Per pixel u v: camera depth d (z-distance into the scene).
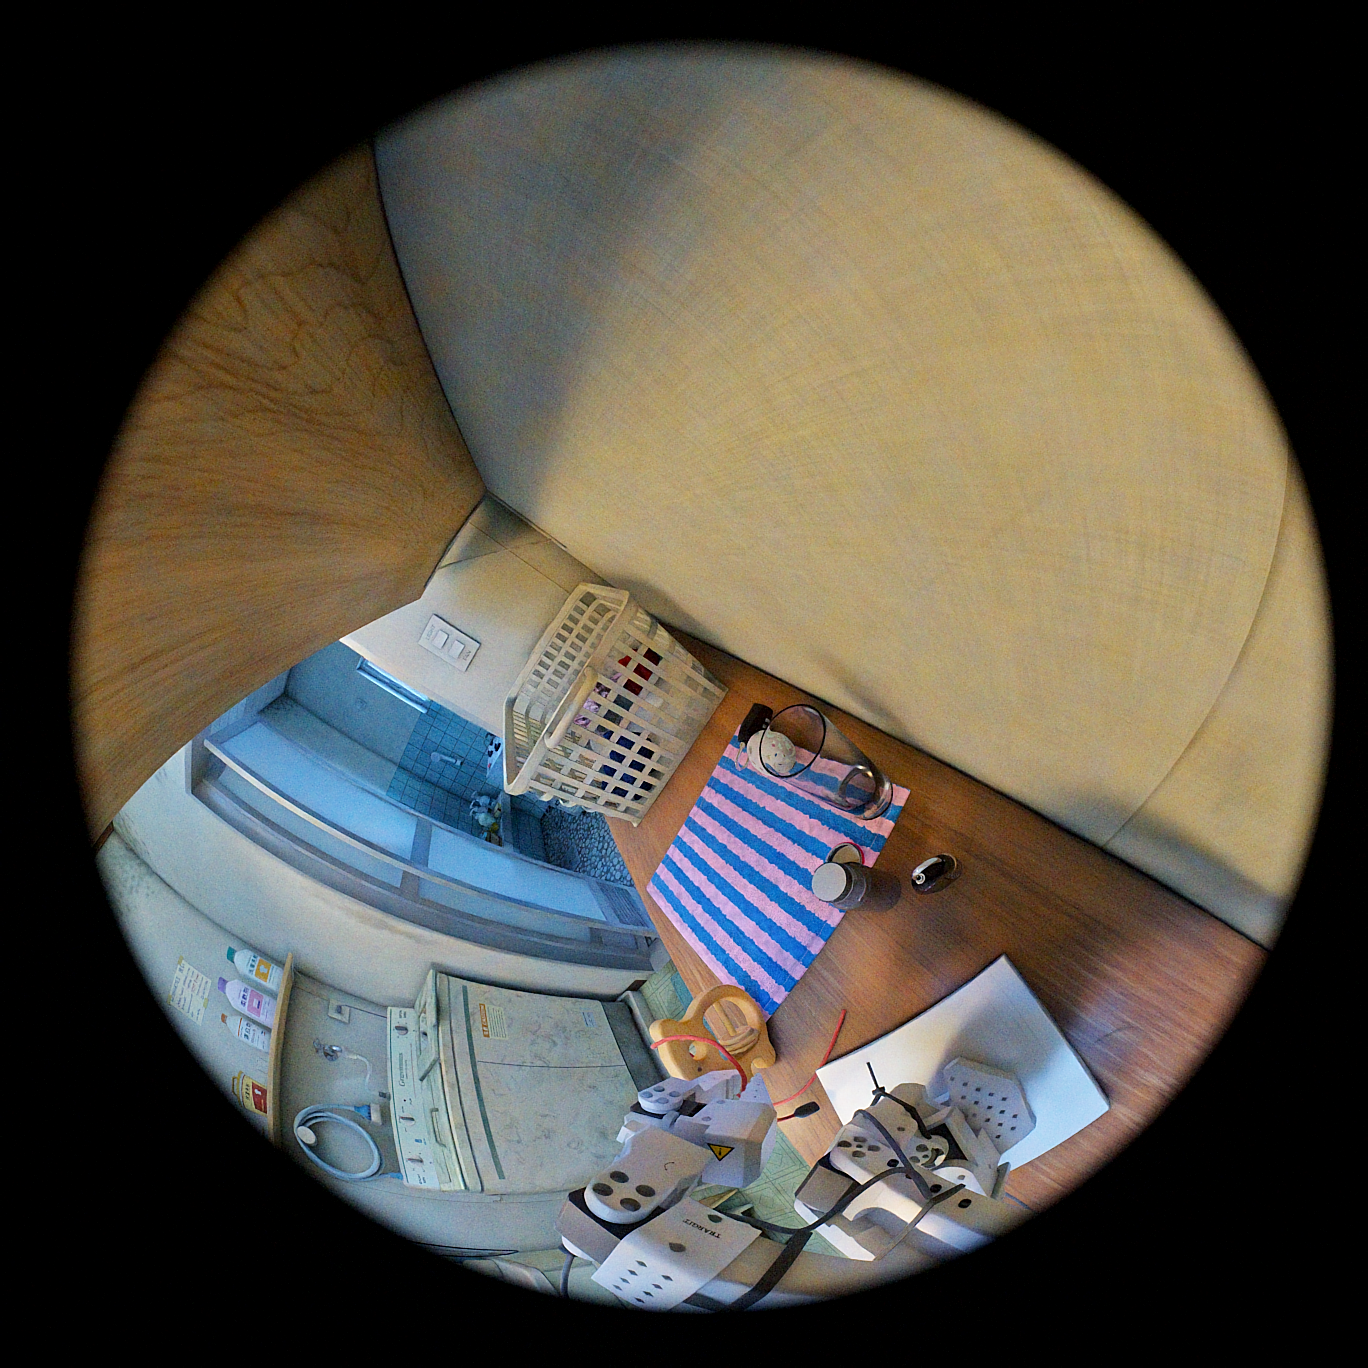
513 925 1.044
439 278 0.064
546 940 1.075
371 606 0.327
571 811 2.234
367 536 0.220
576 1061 0.786
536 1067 0.685
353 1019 0.603
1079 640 0.067
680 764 0.545
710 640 0.603
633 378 0.094
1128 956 0.090
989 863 0.211
